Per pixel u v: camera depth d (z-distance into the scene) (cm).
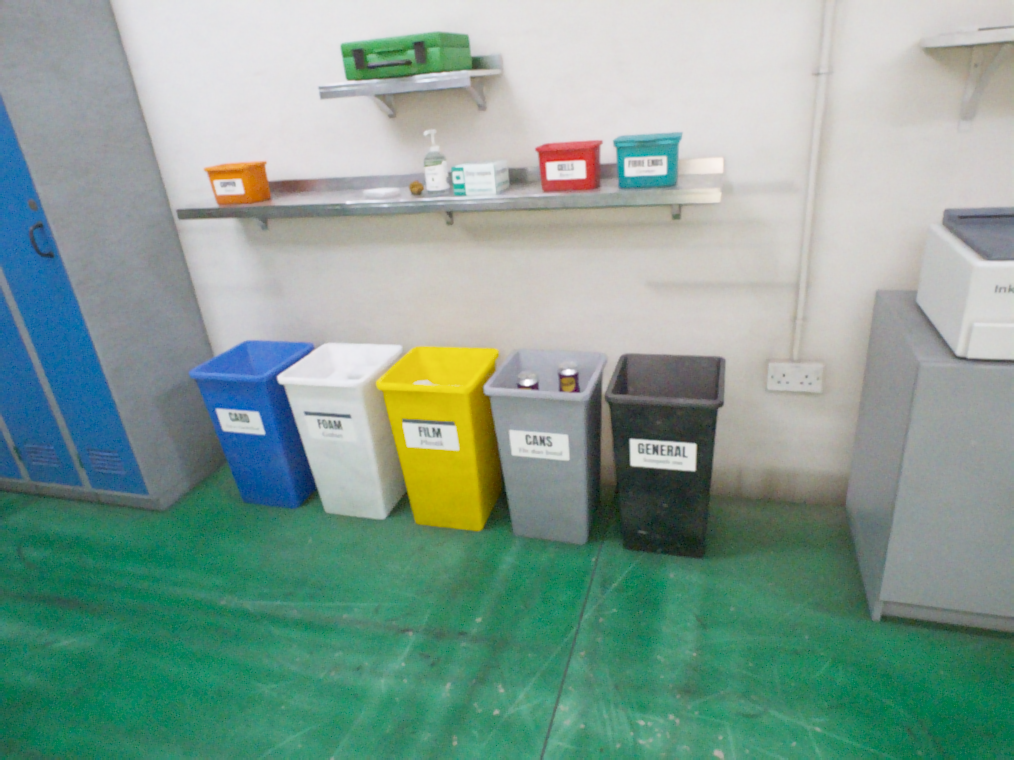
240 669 166.5
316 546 209.7
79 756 147.6
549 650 163.7
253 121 209.4
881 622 162.8
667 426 172.6
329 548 208.2
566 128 182.6
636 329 200.9
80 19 197.3
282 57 197.9
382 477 215.5
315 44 193.3
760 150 170.8
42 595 199.2
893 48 153.9
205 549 213.2
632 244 190.6
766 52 161.5
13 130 182.2
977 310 128.7
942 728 136.4
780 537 194.8
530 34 175.3
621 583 182.9
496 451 218.7
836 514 202.3
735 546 192.8
